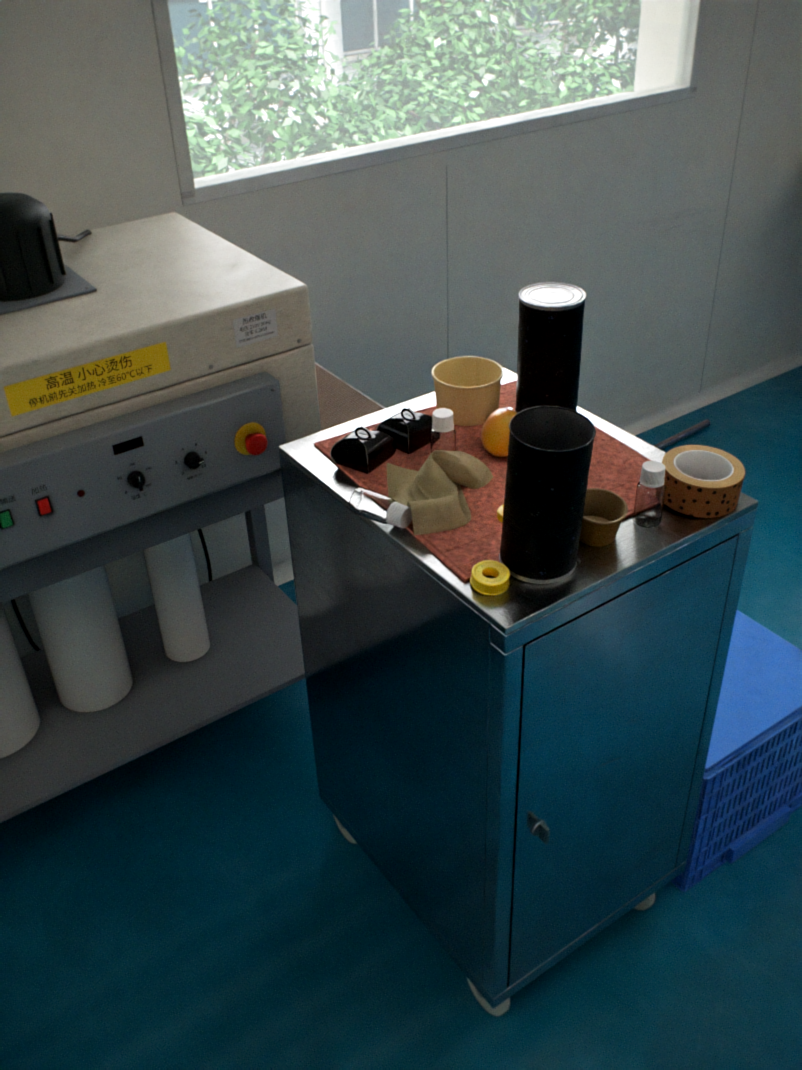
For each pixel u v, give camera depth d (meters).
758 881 2.003
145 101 2.081
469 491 1.447
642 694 1.470
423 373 2.863
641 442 1.557
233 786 2.248
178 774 2.283
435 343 2.838
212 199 2.256
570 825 1.526
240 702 2.162
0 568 1.569
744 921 1.931
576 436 1.230
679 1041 1.743
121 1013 1.816
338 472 1.510
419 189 2.571
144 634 2.360
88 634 2.044
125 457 1.607
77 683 2.102
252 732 2.384
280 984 1.853
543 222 2.866
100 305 1.667
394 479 1.449
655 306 3.317
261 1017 1.802
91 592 2.007
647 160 2.992
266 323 1.703
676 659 1.481
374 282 2.621
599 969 1.858
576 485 1.187
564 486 1.178
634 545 1.332
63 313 1.642
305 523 1.601
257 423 1.723
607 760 1.500
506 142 2.662
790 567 2.851
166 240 1.935
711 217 3.277
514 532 1.241
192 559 2.165
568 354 1.537
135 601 2.643
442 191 2.615
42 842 2.137
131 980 1.869
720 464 1.418
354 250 2.541
